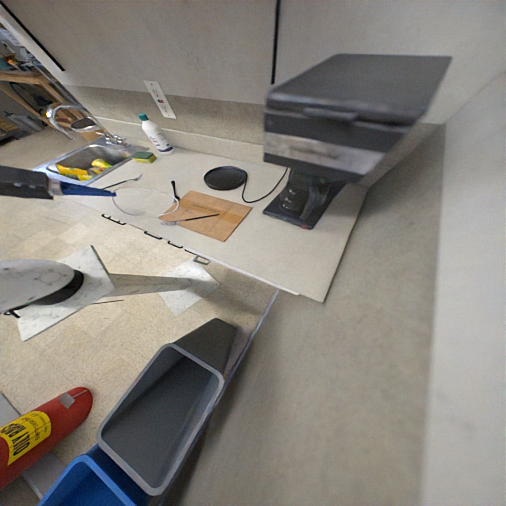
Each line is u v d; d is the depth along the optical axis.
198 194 0.541
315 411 0.196
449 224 0.175
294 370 0.299
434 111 0.307
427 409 0.108
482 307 0.112
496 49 0.225
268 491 0.192
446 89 0.276
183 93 0.476
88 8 0.370
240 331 1.042
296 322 0.435
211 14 0.302
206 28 0.323
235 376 0.779
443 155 0.258
